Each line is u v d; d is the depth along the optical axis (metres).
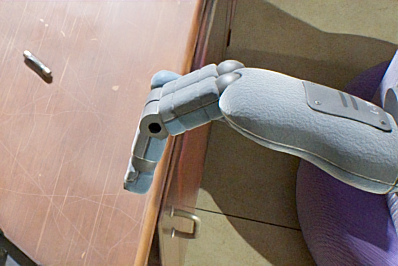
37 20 0.630
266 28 1.572
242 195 1.405
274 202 1.388
